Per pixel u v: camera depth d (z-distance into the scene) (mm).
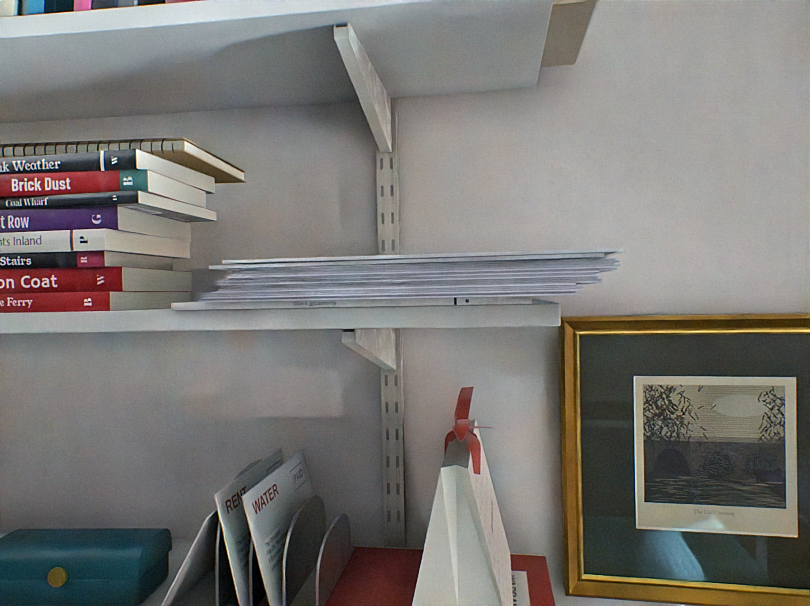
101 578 571
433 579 484
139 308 546
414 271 442
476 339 686
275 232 722
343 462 713
